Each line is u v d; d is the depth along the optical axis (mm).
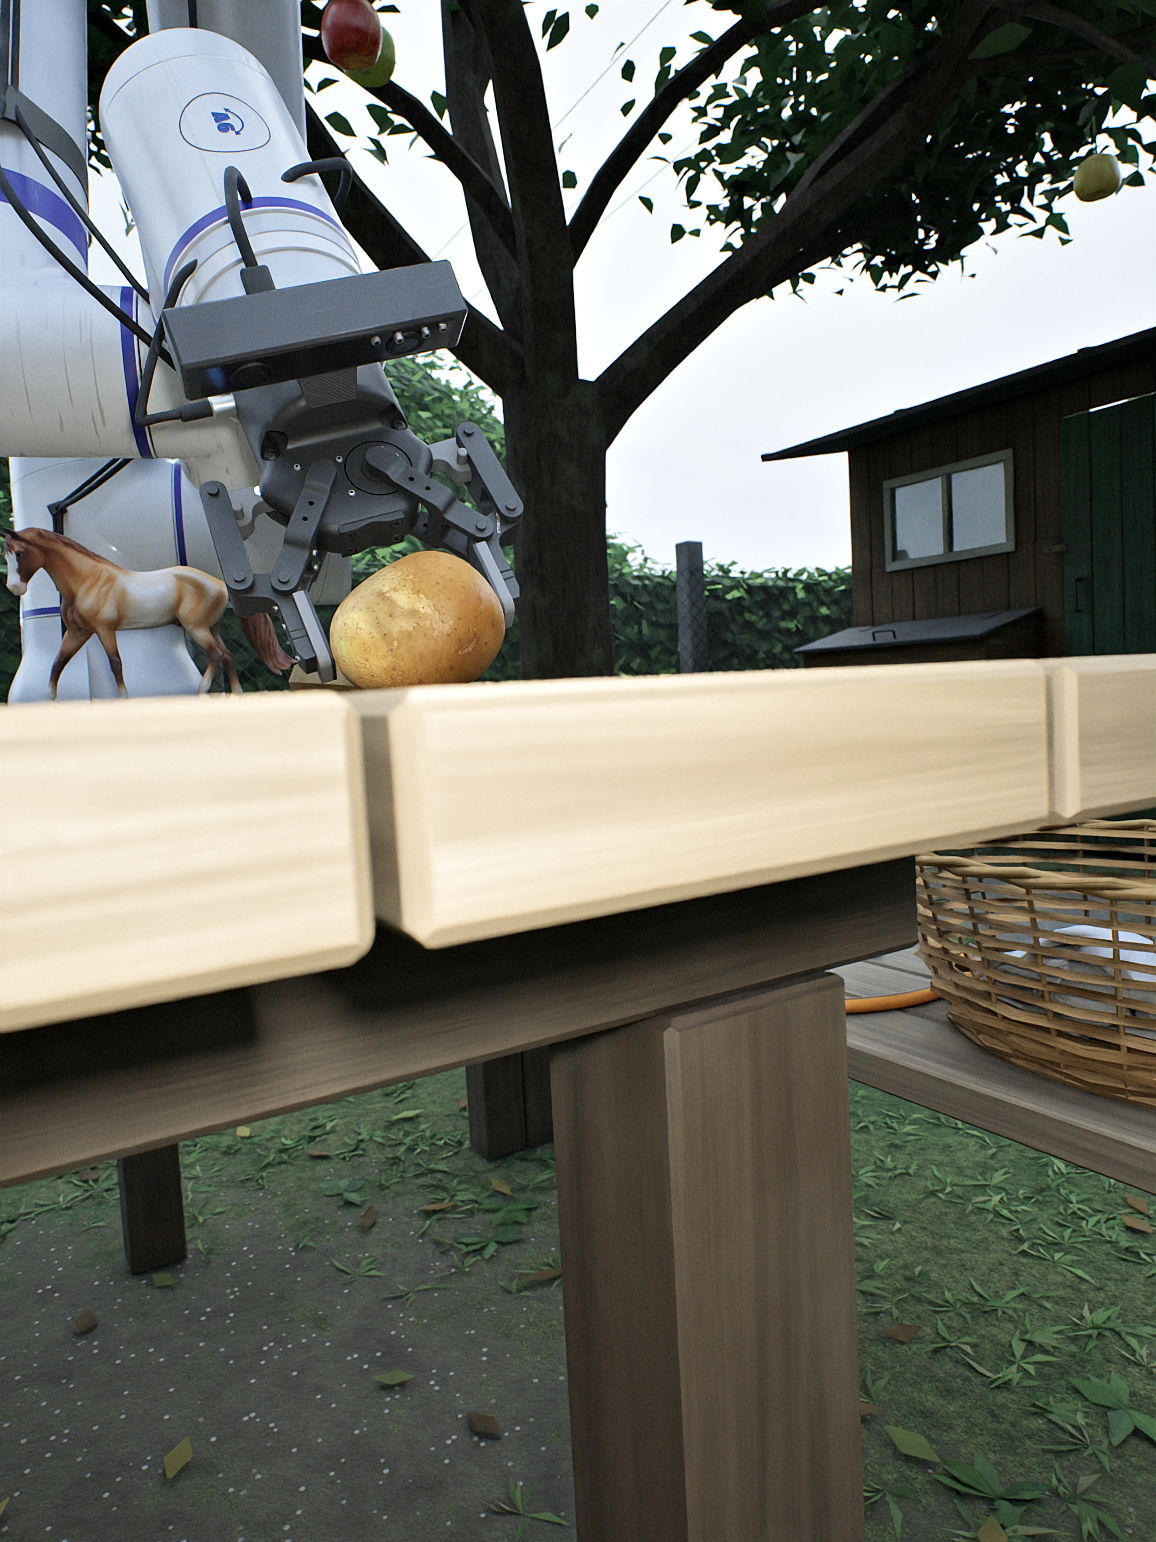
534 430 2458
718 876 147
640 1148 293
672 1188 281
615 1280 310
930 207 3195
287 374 440
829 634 5706
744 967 296
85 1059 203
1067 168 3269
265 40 877
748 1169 292
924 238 3595
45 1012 102
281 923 113
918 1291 1225
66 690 1016
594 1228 318
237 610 462
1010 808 183
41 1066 199
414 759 122
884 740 164
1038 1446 971
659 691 141
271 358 423
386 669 417
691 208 3161
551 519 2480
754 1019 292
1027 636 4037
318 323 425
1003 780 181
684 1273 282
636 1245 299
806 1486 309
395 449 490
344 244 511
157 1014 210
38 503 1026
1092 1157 664
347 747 117
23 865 99
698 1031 281
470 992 249
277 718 112
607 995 270
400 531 486
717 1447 289
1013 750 183
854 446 4776
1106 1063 698
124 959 105
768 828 152
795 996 301
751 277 2455
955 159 3383
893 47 2391
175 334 408
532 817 130
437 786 123
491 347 2459
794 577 5788
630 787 138
